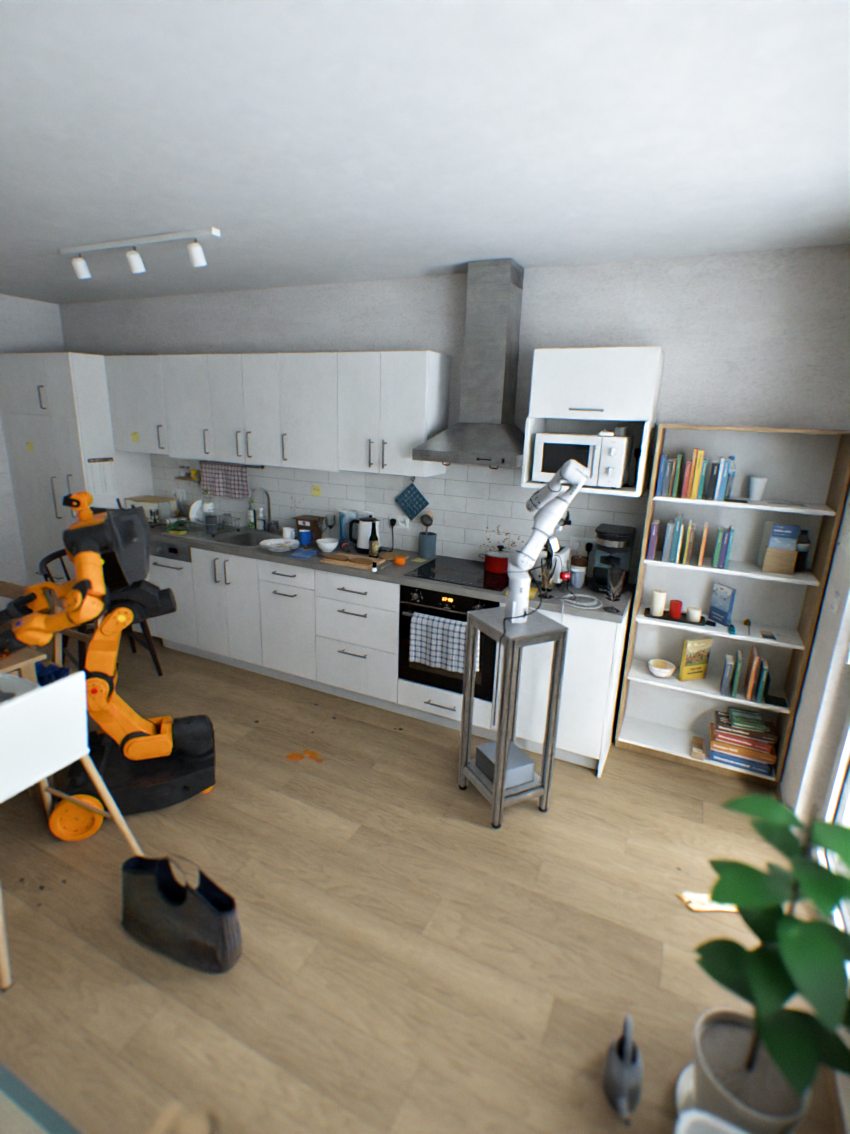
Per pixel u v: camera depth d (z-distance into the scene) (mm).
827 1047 1345
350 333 3688
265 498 4306
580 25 1170
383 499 3854
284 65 1340
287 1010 1780
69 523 4478
